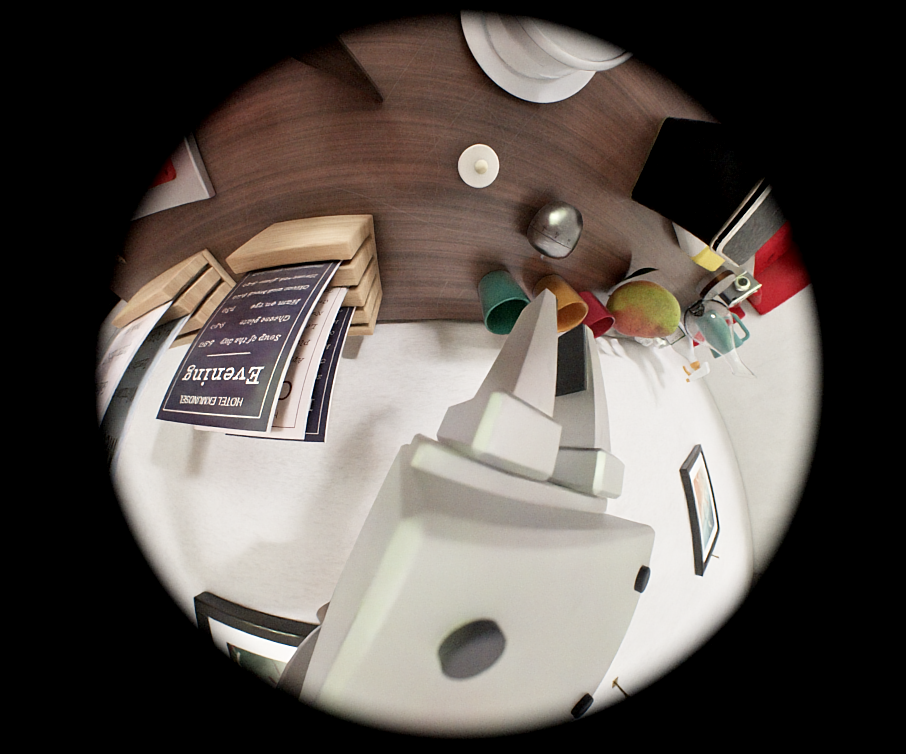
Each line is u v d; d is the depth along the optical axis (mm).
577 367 51
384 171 91
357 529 140
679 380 464
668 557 135
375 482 172
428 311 273
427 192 116
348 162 76
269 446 153
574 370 51
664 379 419
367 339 263
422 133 69
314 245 83
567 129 60
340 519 140
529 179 107
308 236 86
